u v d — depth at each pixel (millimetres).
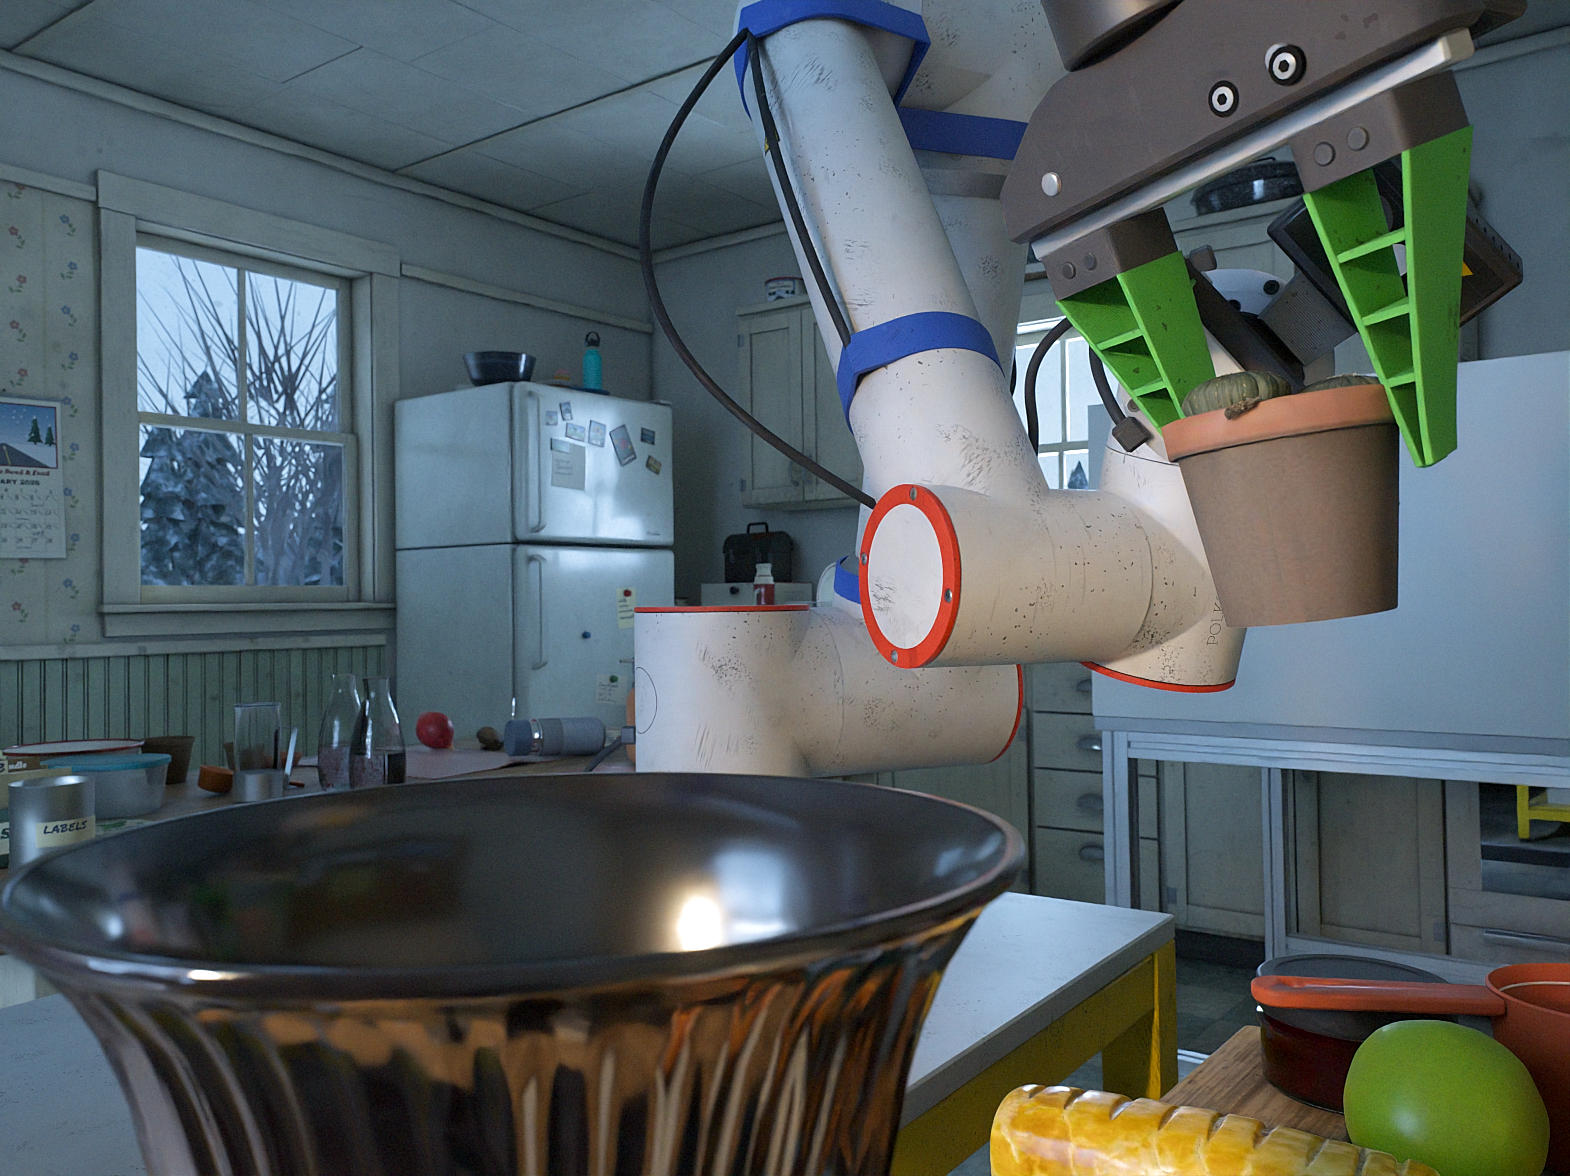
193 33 3426
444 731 2456
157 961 115
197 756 3902
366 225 4432
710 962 115
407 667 4396
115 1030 131
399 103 3902
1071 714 3737
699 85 659
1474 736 1936
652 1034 119
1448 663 1952
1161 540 556
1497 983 555
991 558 513
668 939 219
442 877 218
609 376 5367
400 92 3819
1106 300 341
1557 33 3509
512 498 4090
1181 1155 446
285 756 2309
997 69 756
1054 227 333
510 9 3299
